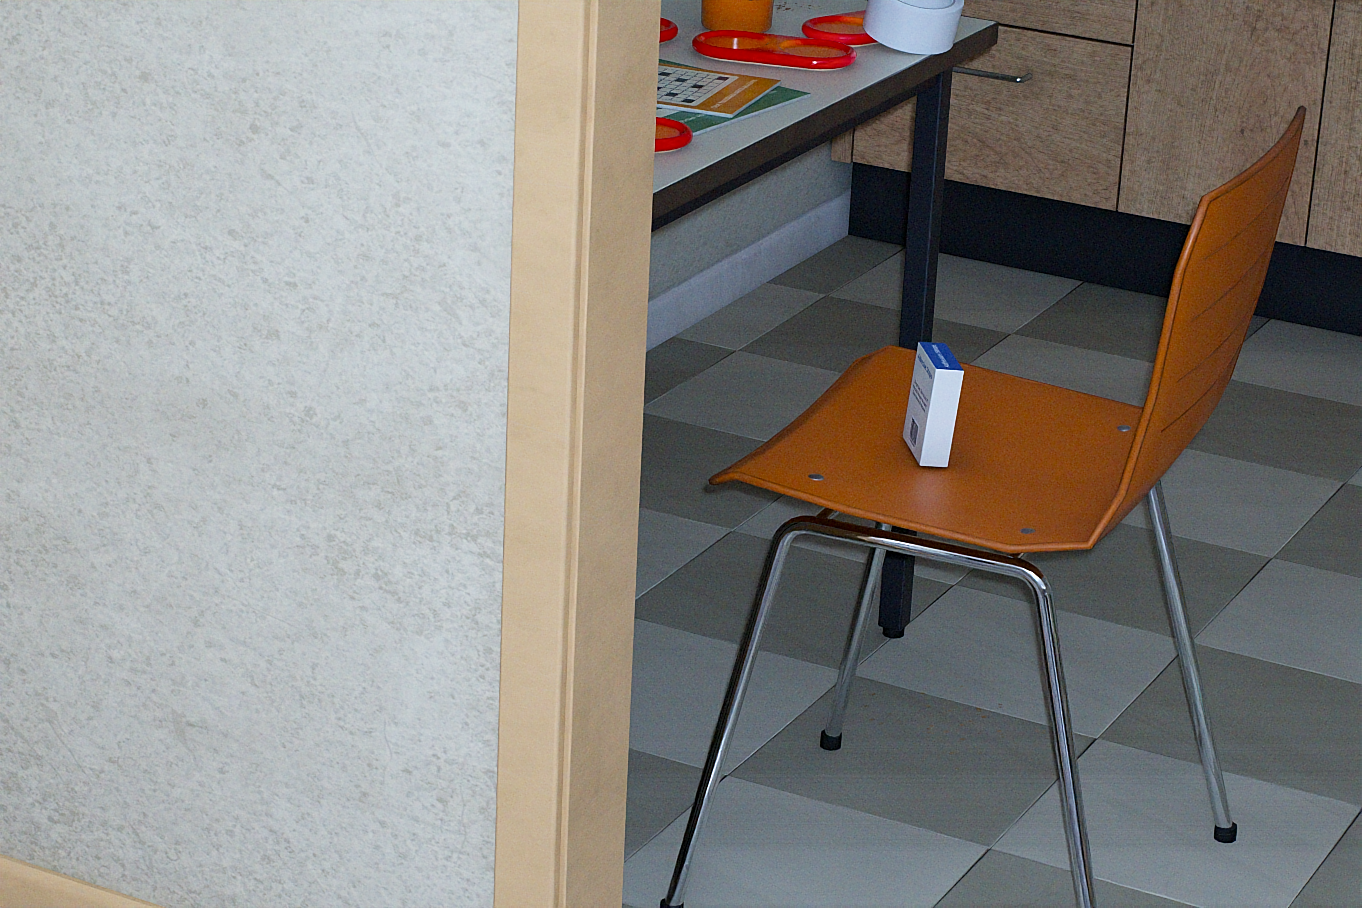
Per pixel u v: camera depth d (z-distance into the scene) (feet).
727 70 11.190
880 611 12.778
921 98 12.020
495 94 8.670
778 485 10.045
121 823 10.124
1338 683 12.605
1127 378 15.712
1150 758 11.931
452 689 9.352
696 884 10.906
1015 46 16.600
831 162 17.344
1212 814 11.543
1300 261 16.448
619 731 9.466
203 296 9.339
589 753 9.320
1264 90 16.054
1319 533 14.004
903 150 17.075
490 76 8.660
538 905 9.379
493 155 8.732
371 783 9.602
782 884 10.933
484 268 8.857
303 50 8.916
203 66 9.090
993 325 16.354
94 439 9.696
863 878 10.996
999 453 10.576
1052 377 15.677
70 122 9.371
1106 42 16.388
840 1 12.191
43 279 9.599
